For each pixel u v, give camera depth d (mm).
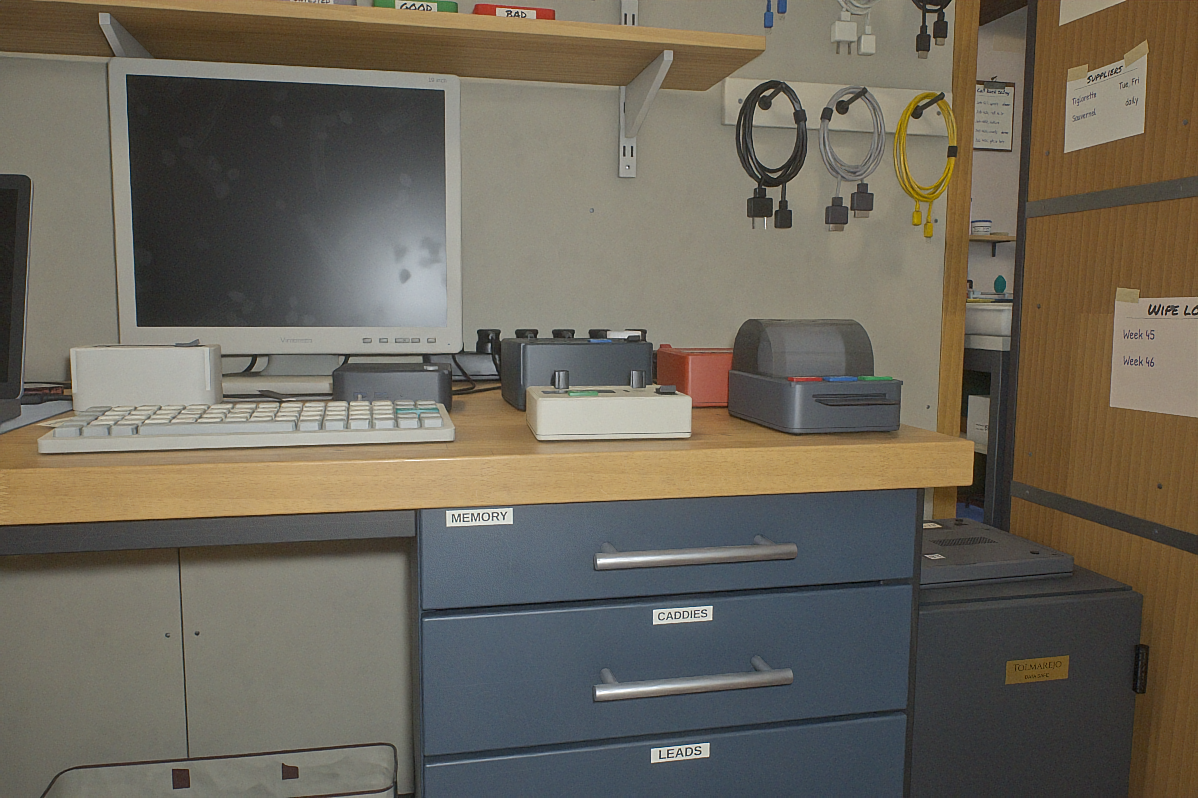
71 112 1213
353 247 1135
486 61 1217
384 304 1150
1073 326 1321
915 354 1521
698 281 1426
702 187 1412
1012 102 4241
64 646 1280
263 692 1347
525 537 702
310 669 1358
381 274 1145
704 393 968
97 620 1286
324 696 1367
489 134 1334
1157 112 1166
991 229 4306
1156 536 1177
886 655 781
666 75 1286
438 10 1092
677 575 732
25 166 1207
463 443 722
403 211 1143
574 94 1354
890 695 786
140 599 1296
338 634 1362
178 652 1315
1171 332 1151
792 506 748
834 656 771
